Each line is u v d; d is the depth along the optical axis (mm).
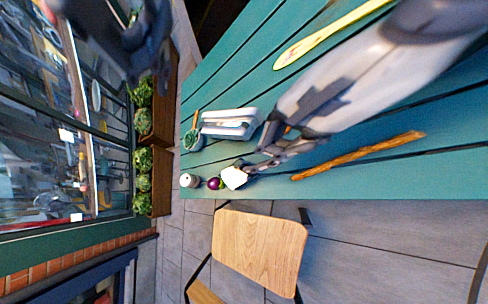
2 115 5269
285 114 188
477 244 620
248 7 421
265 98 379
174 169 1541
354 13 309
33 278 997
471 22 128
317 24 338
